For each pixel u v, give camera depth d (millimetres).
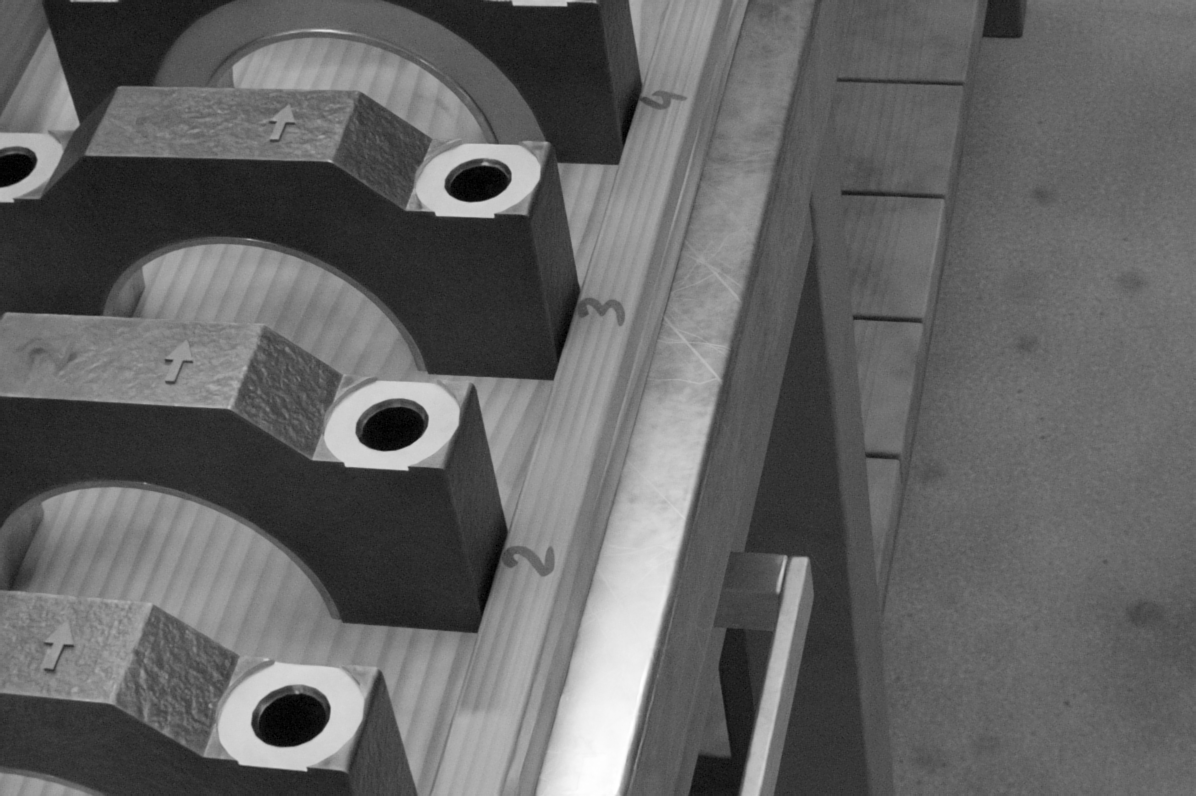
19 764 435
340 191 507
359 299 554
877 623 994
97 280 536
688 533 513
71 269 536
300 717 436
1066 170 1862
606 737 481
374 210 508
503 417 525
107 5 570
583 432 508
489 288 516
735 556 645
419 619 489
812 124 622
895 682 1574
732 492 551
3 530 496
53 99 615
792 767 1007
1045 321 1763
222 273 565
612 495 518
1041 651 1575
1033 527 1642
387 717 435
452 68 565
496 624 478
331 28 563
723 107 597
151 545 513
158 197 517
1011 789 1510
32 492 486
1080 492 1656
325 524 476
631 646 494
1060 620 1589
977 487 1670
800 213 612
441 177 514
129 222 523
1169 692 1541
